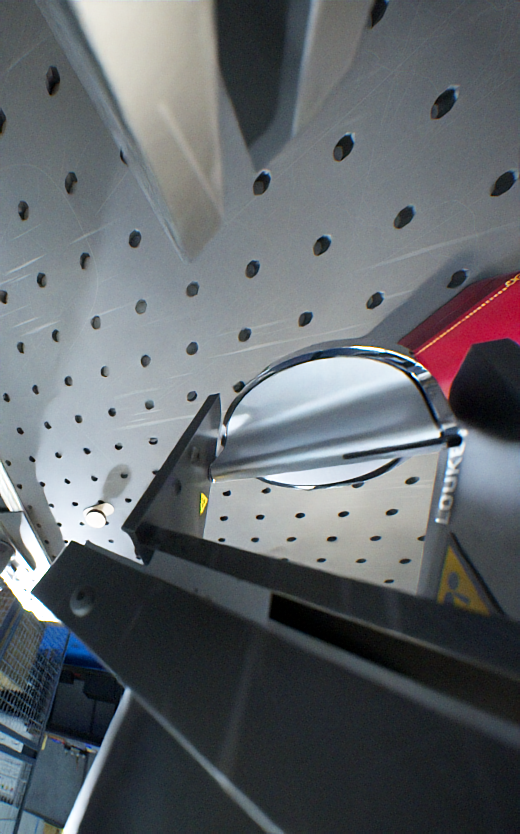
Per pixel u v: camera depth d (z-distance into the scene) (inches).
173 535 2.07
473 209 6.08
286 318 8.06
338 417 2.58
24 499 16.36
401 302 7.28
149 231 7.58
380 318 7.57
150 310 8.75
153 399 10.57
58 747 108.61
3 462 14.78
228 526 13.81
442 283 6.89
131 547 16.82
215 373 9.46
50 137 6.91
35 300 9.36
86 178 7.22
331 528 12.39
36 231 8.17
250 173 6.51
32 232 8.21
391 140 5.78
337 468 3.07
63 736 96.11
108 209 7.49
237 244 7.32
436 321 7.02
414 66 5.22
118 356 9.88
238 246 7.34
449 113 5.44
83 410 11.61
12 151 7.23
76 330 9.66
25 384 11.49
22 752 58.72
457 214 6.17
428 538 2.18
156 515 2.35
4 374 11.43
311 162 6.20
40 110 6.67
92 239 7.98
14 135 7.04
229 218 7.06
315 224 6.77
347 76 5.45
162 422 11.09
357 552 12.90
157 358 9.60
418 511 10.88
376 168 6.04
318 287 7.48
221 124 6.17
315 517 12.22
